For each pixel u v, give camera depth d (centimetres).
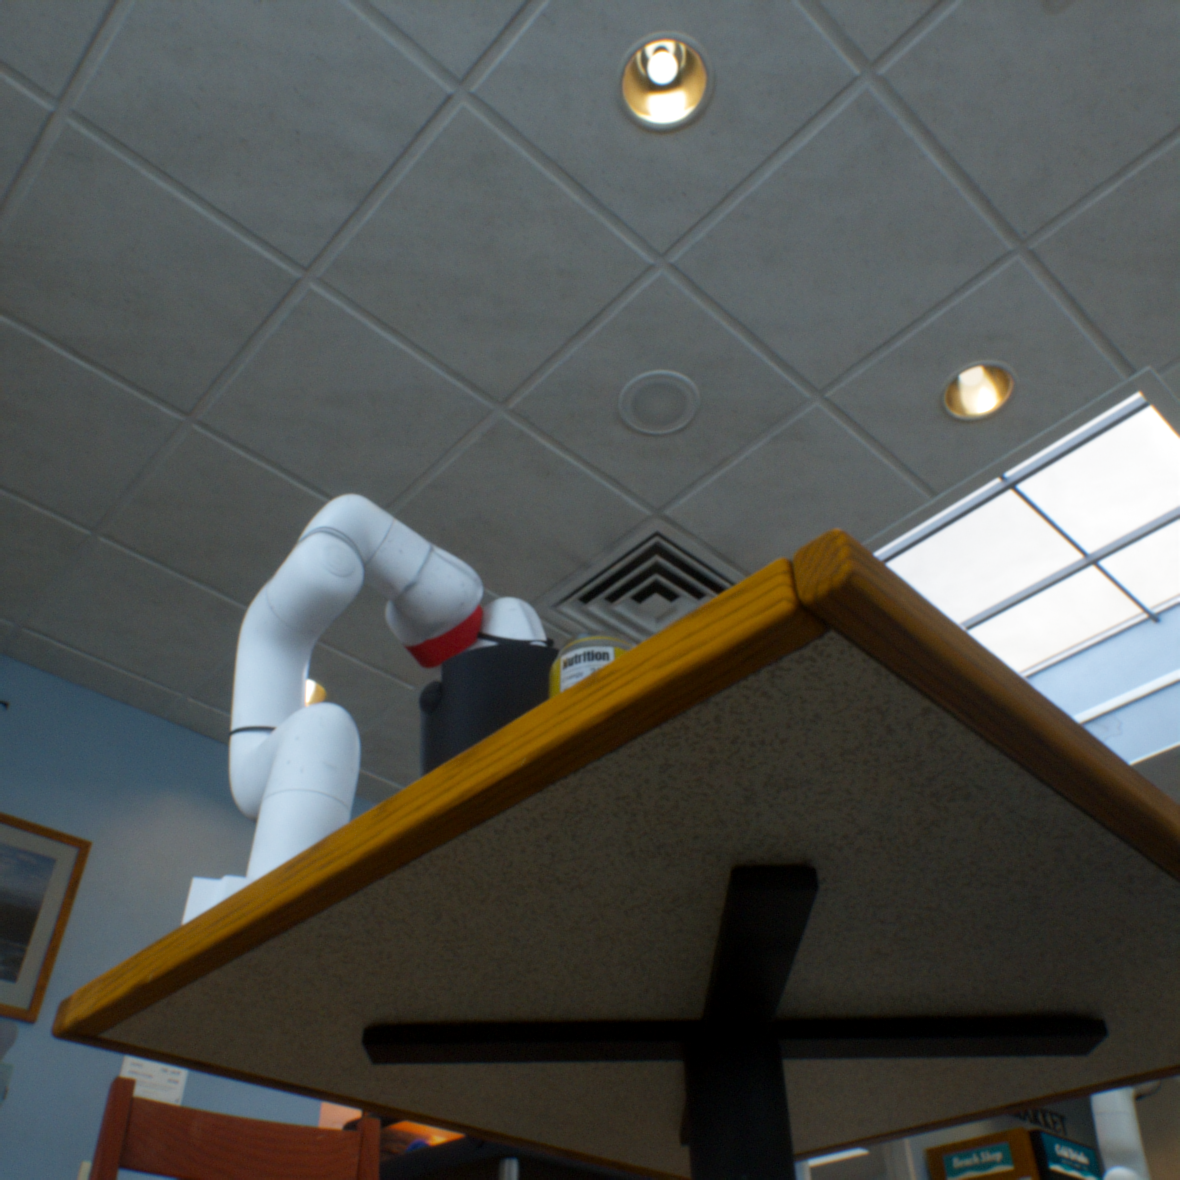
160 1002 79.6
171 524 330.0
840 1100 99.9
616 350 281.7
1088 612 472.7
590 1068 92.1
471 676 77.2
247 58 224.6
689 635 49.1
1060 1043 82.9
